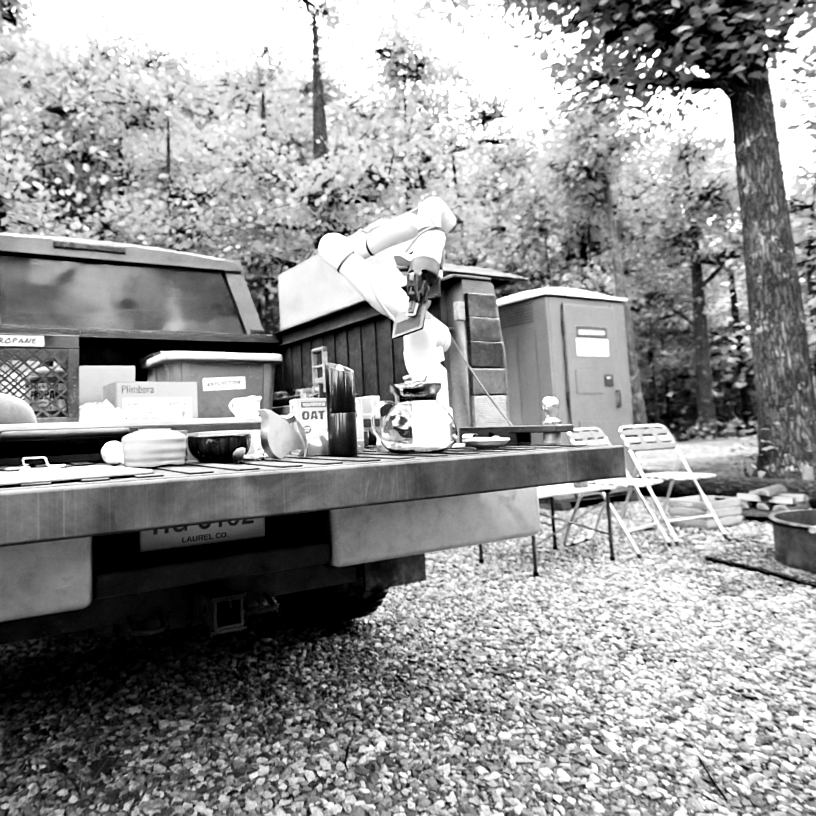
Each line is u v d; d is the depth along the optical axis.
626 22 6.999
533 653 2.314
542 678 2.096
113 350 2.884
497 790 1.466
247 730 1.812
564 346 5.977
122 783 1.560
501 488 1.256
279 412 2.573
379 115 33.108
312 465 1.126
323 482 1.069
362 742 1.719
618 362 6.340
